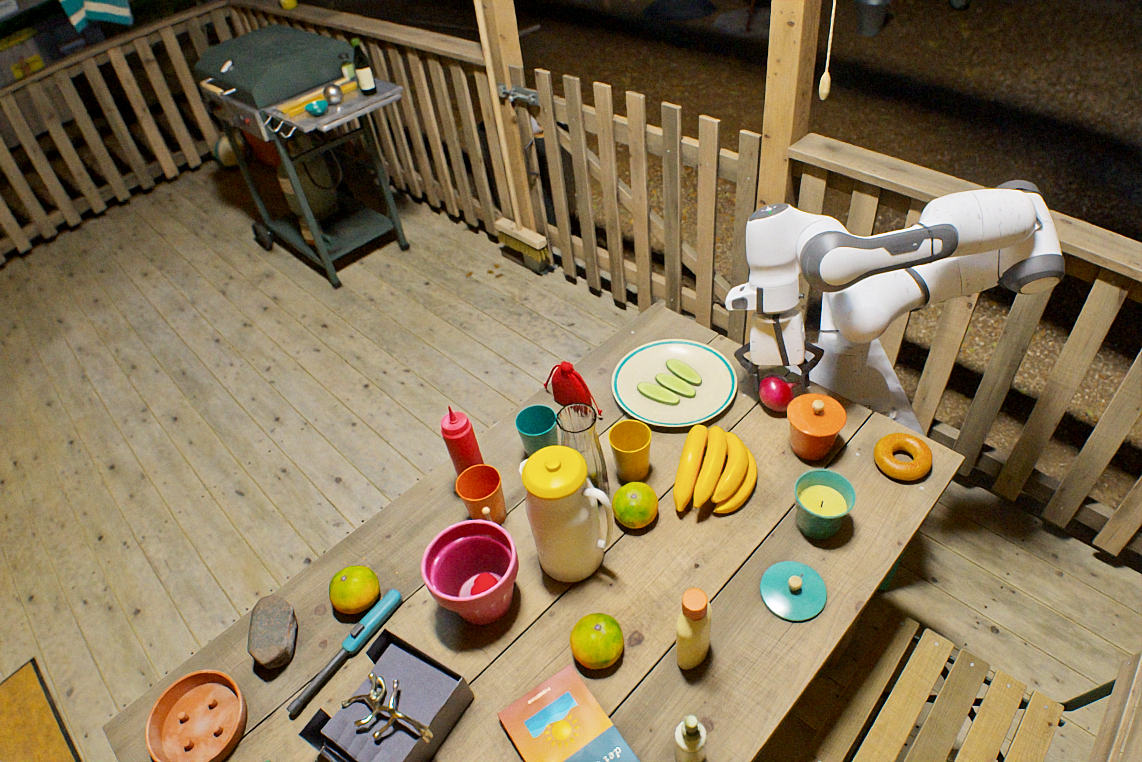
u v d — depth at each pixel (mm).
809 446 1219
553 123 2413
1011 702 1188
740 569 1105
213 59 2650
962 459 1233
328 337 2809
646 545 1147
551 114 2391
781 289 1188
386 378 2605
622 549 1145
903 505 1171
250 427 2462
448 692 934
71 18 3134
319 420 2466
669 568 1114
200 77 2718
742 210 2043
